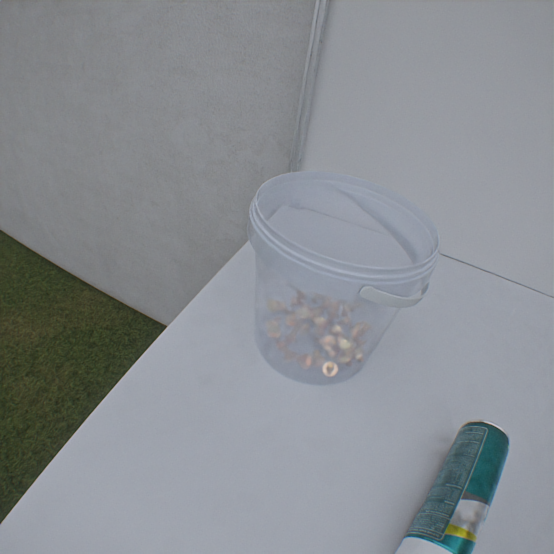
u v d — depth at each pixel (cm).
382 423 34.5
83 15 70.7
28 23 77.7
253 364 38.7
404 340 45.5
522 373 42.6
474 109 49.4
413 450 32.0
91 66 79.7
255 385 36.4
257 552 22.3
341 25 49.6
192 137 81.7
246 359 39.1
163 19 65.4
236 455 29.5
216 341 40.6
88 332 125.9
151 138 86.6
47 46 80.7
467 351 45.2
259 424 32.6
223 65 67.9
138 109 82.7
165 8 63.6
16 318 121.7
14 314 123.0
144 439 28.8
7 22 80.0
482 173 54.8
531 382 41.3
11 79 94.7
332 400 36.3
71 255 141.2
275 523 24.6
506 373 42.4
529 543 22.9
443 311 51.9
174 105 78.2
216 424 31.8
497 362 44.0
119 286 136.5
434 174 58.6
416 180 60.6
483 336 48.3
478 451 26.1
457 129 52.5
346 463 30.3
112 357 119.2
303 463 29.8
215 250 100.9
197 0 60.5
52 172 113.6
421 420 35.2
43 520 19.8
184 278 114.4
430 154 56.9
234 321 43.7
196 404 33.2
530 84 43.0
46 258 156.2
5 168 128.6
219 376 36.6
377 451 31.7
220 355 39.0
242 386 36.0
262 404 34.6
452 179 57.7
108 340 125.2
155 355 37.1
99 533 20.6
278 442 31.3
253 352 40.2
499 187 54.8
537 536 23.4
